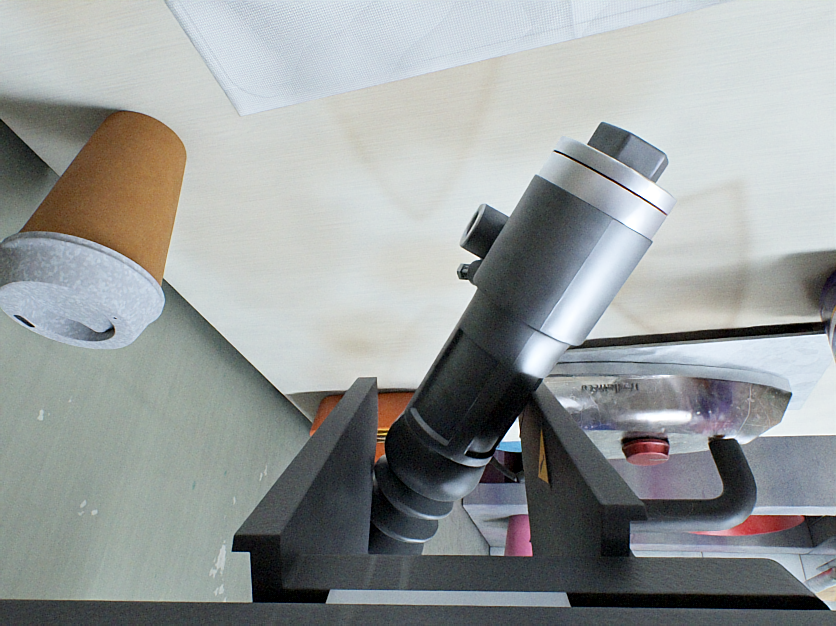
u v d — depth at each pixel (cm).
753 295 43.6
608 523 6.2
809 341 46.4
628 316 47.2
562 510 8.3
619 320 47.8
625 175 9.3
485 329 10.7
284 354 57.0
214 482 54.3
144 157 31.2
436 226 39.3
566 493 8.0
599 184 9.4
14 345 35.4
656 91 29.5
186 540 49.9
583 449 8.0
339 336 53.2
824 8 25.4
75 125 33.9
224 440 56.3
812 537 189.3
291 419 70.3
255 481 61.4
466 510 176.2
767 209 36.0
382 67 29.2
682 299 44.7
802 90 28.9
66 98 32.3
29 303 28.7
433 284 45.2
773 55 27.4
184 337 51.4
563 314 10.1
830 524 175.3
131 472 44.2
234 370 58.9
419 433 11.4
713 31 26.6
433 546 135.4
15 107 33.0
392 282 45.3
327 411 62.7
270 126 33.0
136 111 32.7
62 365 38.7
